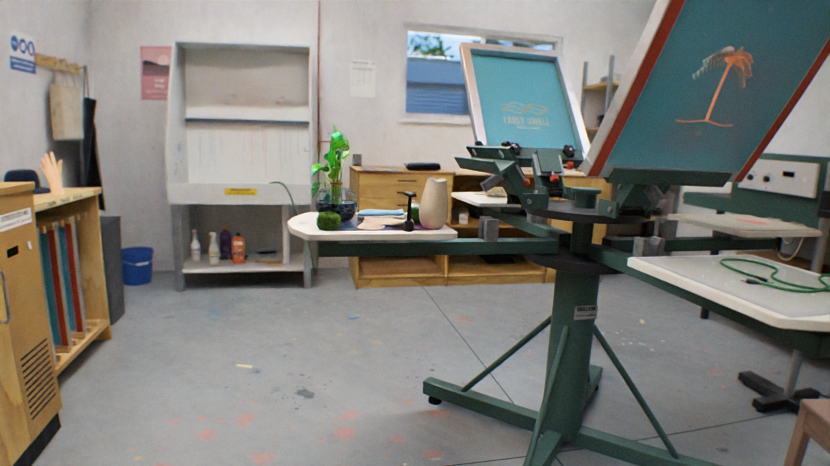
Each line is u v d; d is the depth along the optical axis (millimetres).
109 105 3669
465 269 4034
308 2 3829
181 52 3561
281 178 4018
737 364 2536
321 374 2329
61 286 2087
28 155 2711
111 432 1759
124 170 3791
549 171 1864
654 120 1090
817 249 1928
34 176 2156
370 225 1414
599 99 4518
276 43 3502
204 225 4012
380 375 2341
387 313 3192
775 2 902
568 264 1519
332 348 2626
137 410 1926
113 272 2788
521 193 1533
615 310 3402
